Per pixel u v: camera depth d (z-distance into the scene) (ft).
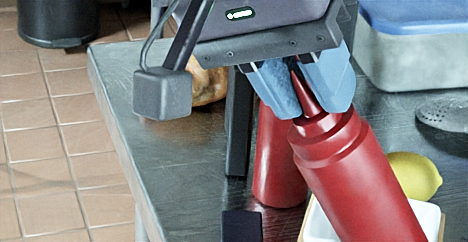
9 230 7.257
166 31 10.484
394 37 4.003
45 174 7.954
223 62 1.811
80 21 9.895
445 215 2.913
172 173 3.014
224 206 2.880
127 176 3.165
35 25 9.832
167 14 1.571
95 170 8.055
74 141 8.423
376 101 3.511
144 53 1.531
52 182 7.862
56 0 9.645
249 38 1.740
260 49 1.751
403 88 3.614
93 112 8.879
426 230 2.624
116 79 3.519
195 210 2.852
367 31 4.035
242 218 2.764
